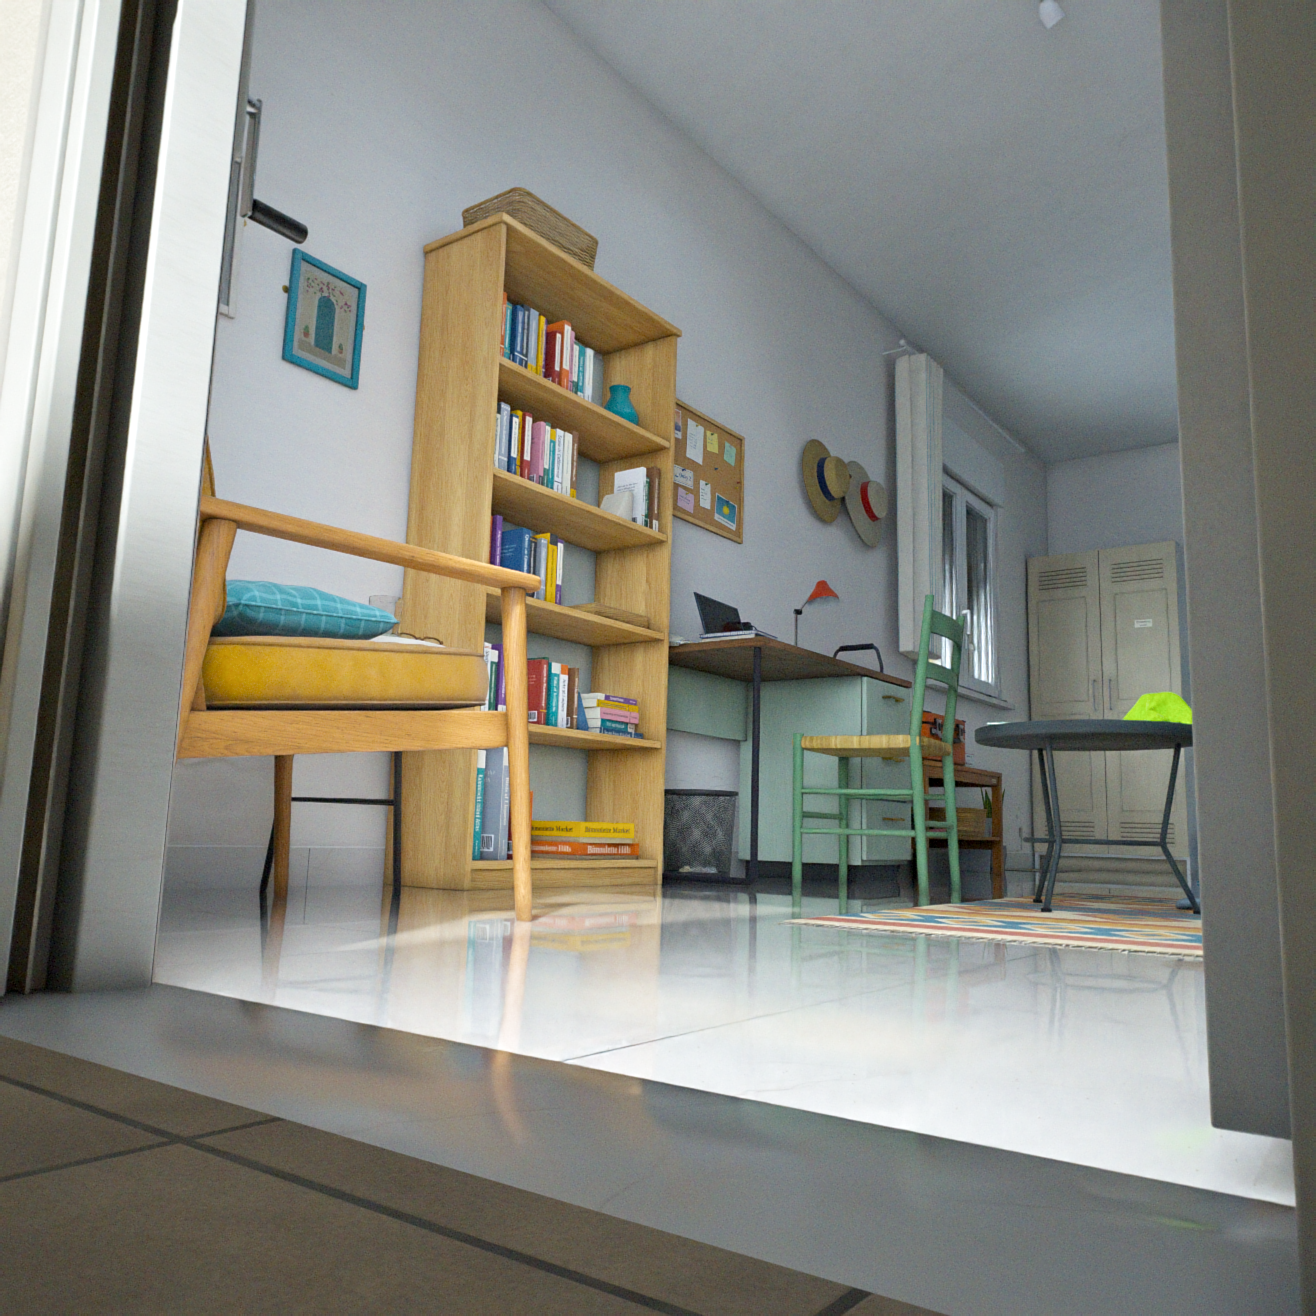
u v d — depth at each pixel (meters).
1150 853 6.492
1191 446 0.551
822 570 4.874
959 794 6.003
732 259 4.425
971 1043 0.840
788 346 4.760
